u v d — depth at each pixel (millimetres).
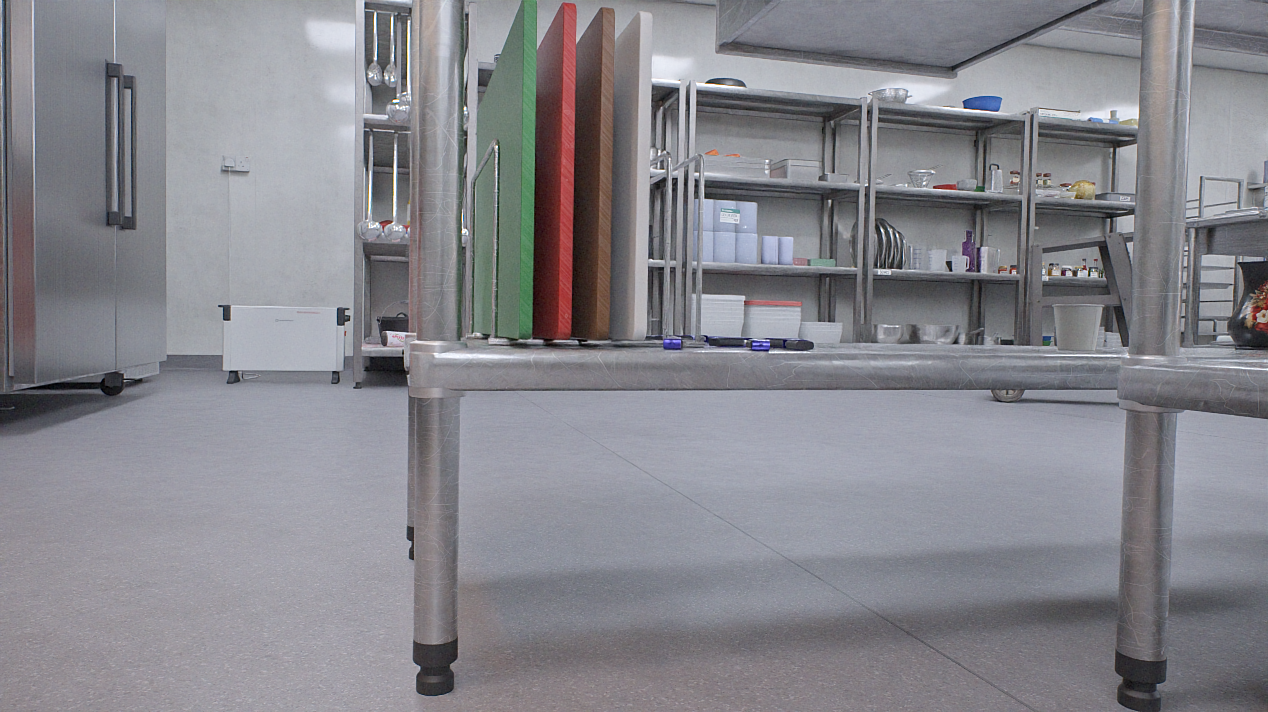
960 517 1498
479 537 1295
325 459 1979
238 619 925
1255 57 6701
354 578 1079
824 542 1306
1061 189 6636
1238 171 7085
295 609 961
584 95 840
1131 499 744
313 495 1577
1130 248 6831
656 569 1145
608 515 1460
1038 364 886
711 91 5296
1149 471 733
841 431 2704
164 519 1370
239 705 721
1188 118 723
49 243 2332
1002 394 3910
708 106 5813
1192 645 904
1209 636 932
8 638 859
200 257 5069
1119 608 757
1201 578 1153
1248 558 1261
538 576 1103
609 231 779
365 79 5269
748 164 5441
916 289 6339
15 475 1713
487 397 3655
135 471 1782
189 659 816
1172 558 1252
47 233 2318
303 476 1762
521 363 746
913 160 6287
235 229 5113
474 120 4059
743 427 2759
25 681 760
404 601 995
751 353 805
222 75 5059
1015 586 1100
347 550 1208
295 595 1009
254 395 3537
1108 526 1451
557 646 866
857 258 5592
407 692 753
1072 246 3914
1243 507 1634
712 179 5307
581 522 1405
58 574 1072
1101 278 6104
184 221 5039
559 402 3492
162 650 836
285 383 4204
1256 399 630
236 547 1213
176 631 887
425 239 731
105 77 2766
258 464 1895
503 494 1619
